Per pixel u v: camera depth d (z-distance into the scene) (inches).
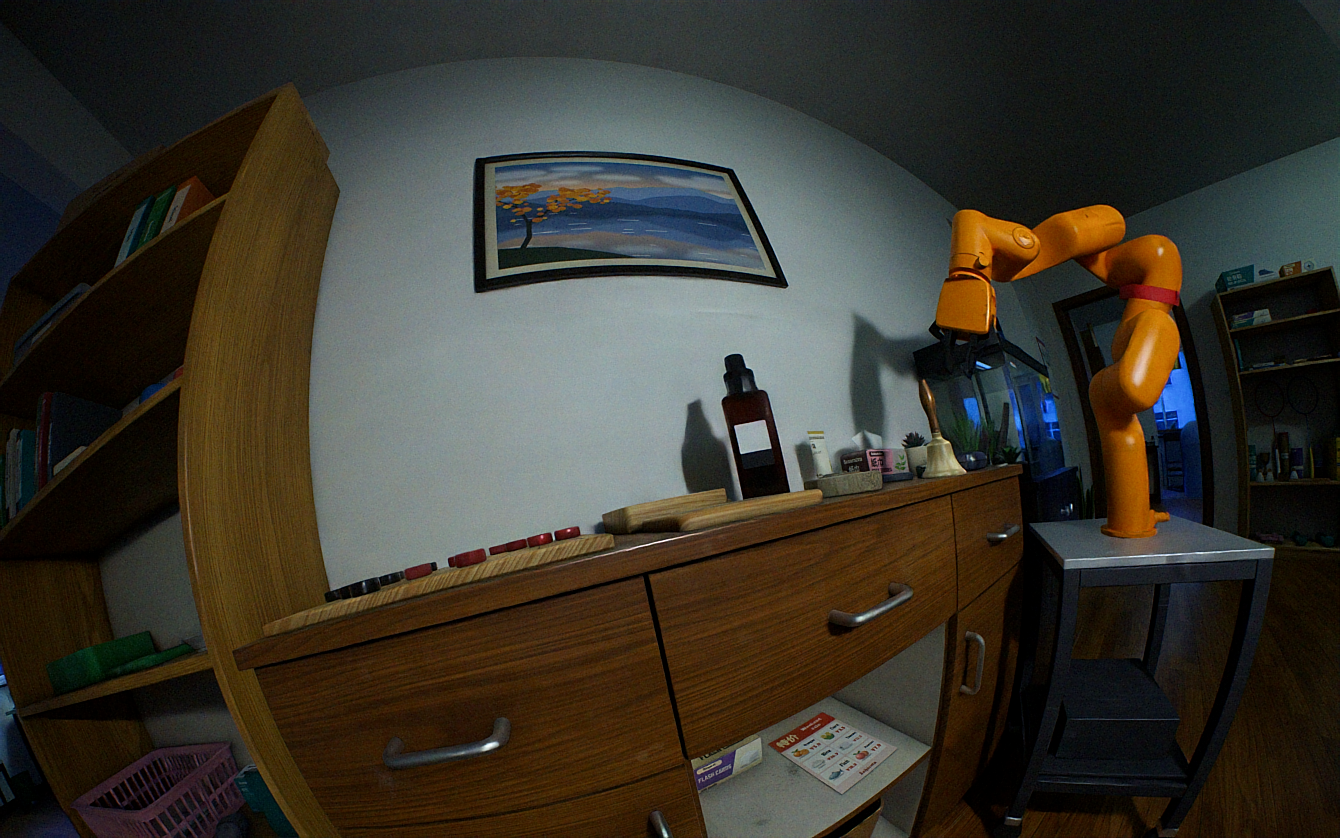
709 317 25.73
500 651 10.01
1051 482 22.95
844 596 13.50
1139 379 7.09
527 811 10.45
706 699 12.00
